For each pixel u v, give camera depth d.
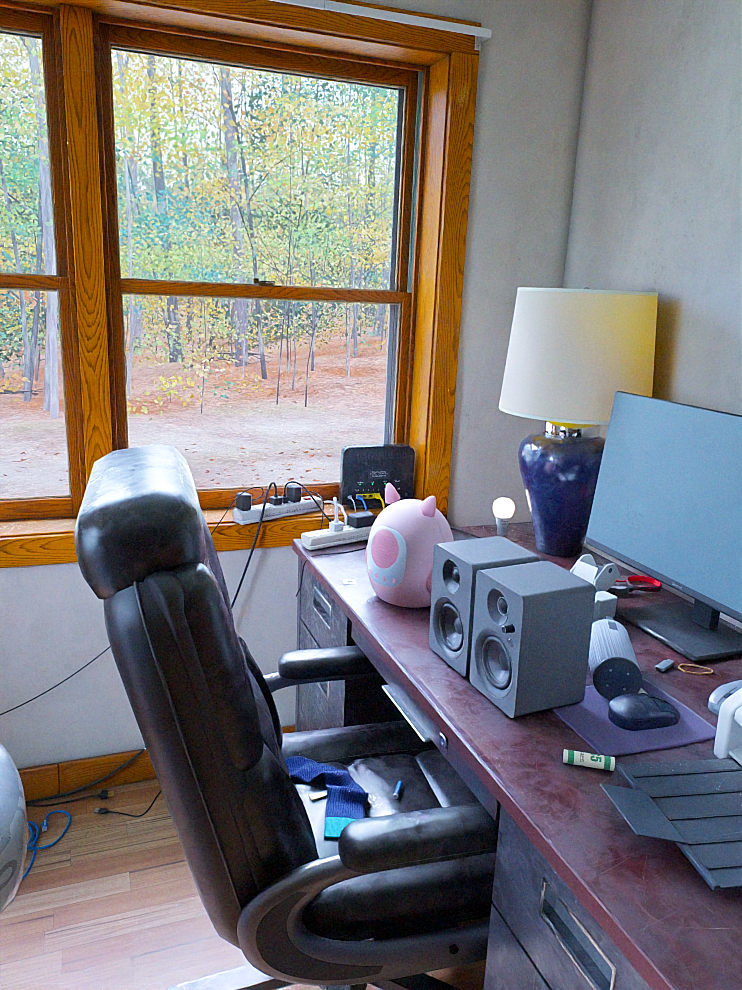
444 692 1.320
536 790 1.068
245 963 1.674
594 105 2.174
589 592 1.235
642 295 1.794
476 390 2.340
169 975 1.638
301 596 2.097
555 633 1.226
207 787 1.074
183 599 1.003
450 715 1.249
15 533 1.990
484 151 2.160
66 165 1.917
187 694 1.031
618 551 1.731
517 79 2.141
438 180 2.151
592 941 0.919
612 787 1.022
